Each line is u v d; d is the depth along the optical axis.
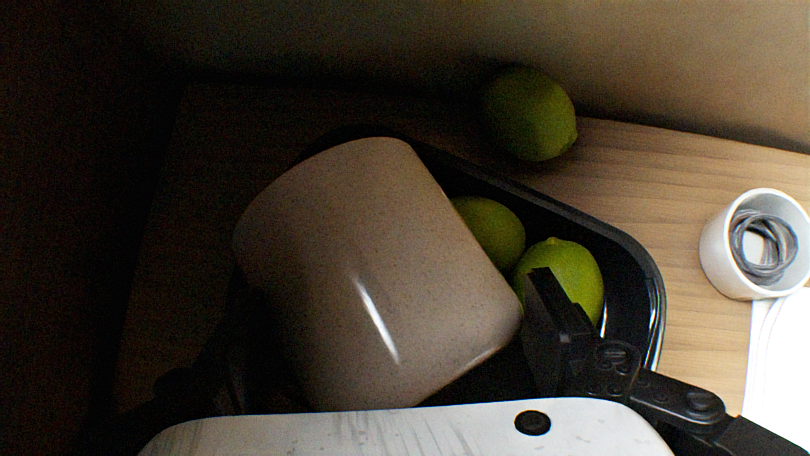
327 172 0.149
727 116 0.321
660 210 0.326
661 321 0.261
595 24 0.262
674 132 0.337
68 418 0.341
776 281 0.281
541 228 0.311
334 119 0.377
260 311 0.147
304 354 0.142
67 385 0.340
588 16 0.256
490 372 0.318
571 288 0.261
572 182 0.340
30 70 0.272
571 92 0.343
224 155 0.385
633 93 0.325
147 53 0.388
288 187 0.148
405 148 0.170
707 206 0.322
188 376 0.115
